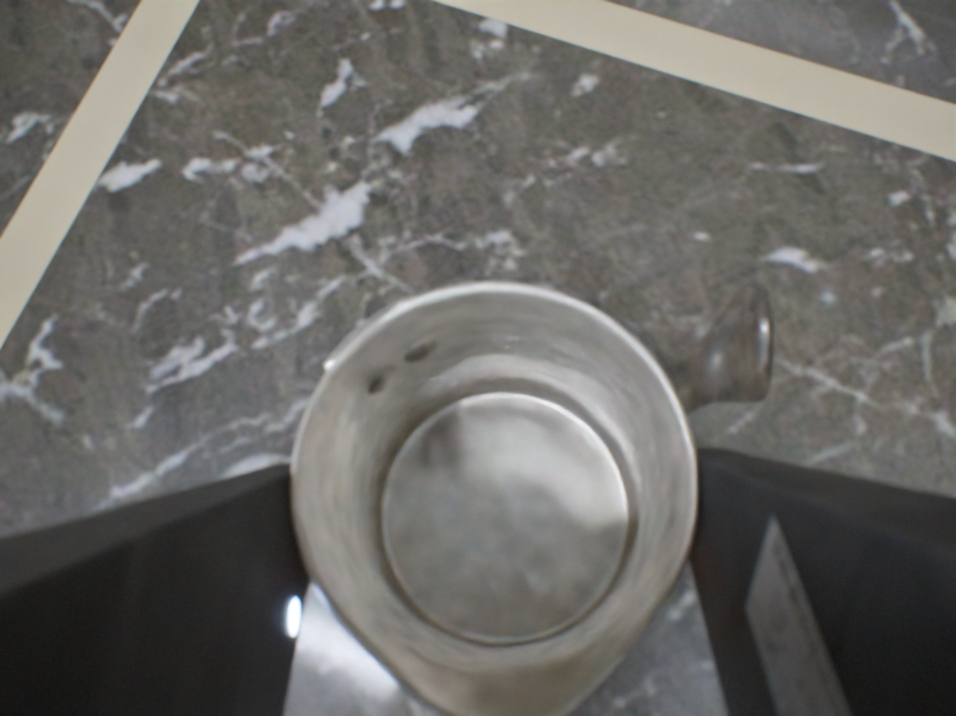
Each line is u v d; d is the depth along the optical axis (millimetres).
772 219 210
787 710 76
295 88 227
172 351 208
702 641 183
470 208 215
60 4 239
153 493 198
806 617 70
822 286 204
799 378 198
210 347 208
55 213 220
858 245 207
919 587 51
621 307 205
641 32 226
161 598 68
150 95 229
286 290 211
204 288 212
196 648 75
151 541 67
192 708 74
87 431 203
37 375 208
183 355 208
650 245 209
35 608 50
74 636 55
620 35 227
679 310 204
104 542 62
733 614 94
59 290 214
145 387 206
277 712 100
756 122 217
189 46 233
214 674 79
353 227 215
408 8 233
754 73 221
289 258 213
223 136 224
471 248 212
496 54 227
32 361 209
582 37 227
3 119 229
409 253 212
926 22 223
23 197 222
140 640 64
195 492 92
